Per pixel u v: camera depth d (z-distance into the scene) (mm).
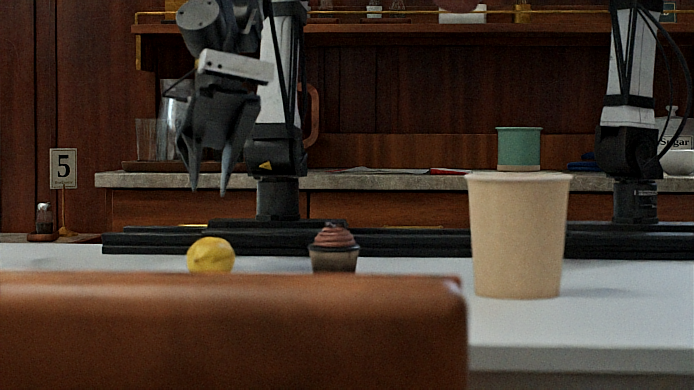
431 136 3248
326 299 1050
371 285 1057
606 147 2052
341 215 2880
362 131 3296
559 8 3207
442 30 3087
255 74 1741
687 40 3185
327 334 1048
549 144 3224
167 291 1062
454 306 1046
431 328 1043
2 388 1074
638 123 2029
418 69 3287
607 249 2006
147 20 3296
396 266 1894
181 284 1067
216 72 1731
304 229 2062
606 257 2001
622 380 1228
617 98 2033
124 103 3355
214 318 1052
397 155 3257
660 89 3239
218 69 1726
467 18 3124
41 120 3375
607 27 3054
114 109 3358
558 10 3069
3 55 3366
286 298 1052
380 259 1992
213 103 1768
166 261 1951
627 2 2026
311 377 1054
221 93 1756
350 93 3294
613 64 2053
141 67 3177
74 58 3361
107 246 2053
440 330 1043
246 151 2070
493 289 1544
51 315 1062
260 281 1067
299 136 2092
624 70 2011
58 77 3366
